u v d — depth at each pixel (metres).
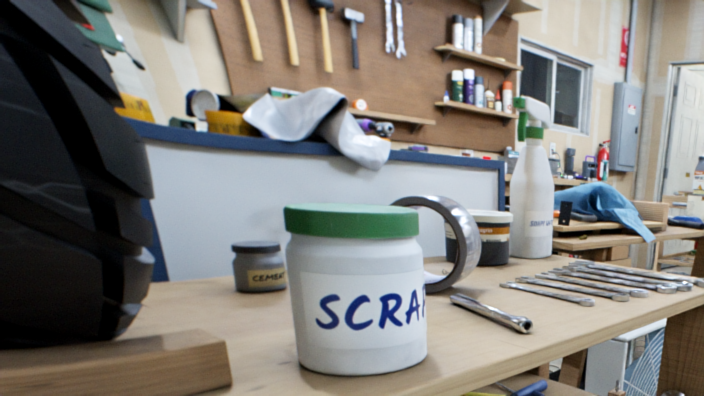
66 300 0.267
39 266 0.249
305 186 0.844
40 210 0.244
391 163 0.962
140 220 0.269
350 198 0.914
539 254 0.964
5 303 0.256
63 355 0.278
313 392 0.332
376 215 0.333
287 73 2.568
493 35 3.549
